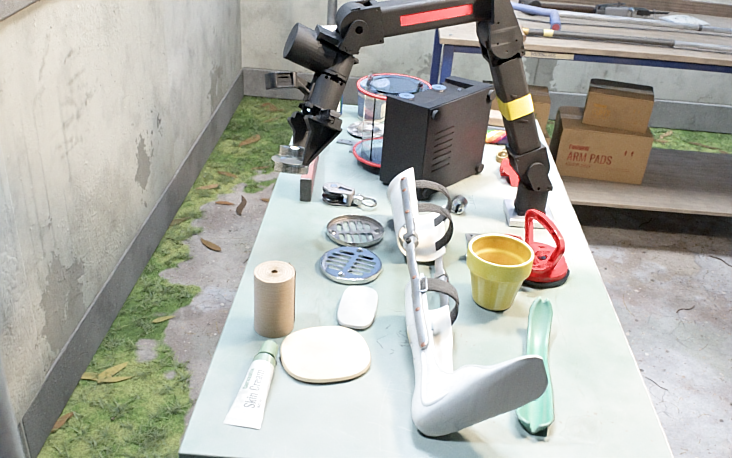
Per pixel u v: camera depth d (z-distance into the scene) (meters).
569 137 2.890
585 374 1.080
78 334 2.048
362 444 0.935
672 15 2.833
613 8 2.809
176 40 2.779
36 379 1.809
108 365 2.151
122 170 2.299
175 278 2.558
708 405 2.168
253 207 3.033
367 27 1.203
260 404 0.970
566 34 2.512
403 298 1.215
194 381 2.119
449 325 1.123
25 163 1.670
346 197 1.514
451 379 0.937
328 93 1.234
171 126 2.786
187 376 2.124
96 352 2.202
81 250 2.031
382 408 0.992
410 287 1.127
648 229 3.080
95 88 2.037
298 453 0.916
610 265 2.814
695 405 2.165
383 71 4.022
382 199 1.517
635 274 2.770
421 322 1.043
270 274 1.074
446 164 1.546
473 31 2.549
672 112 4.044
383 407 0.994
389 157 1.535
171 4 2.682
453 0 1.216
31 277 1.746
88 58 1.973
